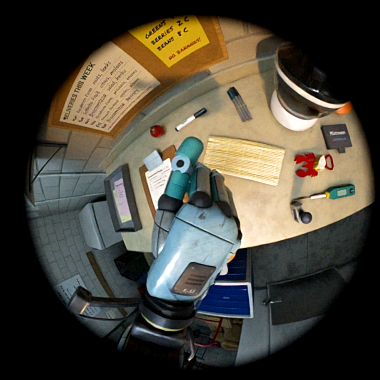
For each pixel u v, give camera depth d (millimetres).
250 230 343
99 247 1042
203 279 94
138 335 58
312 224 260
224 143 338
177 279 84
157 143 446
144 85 238
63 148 288
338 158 203
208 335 1644
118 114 302
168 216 100
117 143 474
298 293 748
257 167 309
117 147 489
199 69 236
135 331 59
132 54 131
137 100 284
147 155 473
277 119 257
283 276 1050
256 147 302
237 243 122
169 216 100
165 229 95
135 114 344
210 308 785
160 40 121
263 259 1148
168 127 418
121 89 215
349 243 658
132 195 523
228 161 341
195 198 95
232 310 703
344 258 678
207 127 360
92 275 1299
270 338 440
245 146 315
